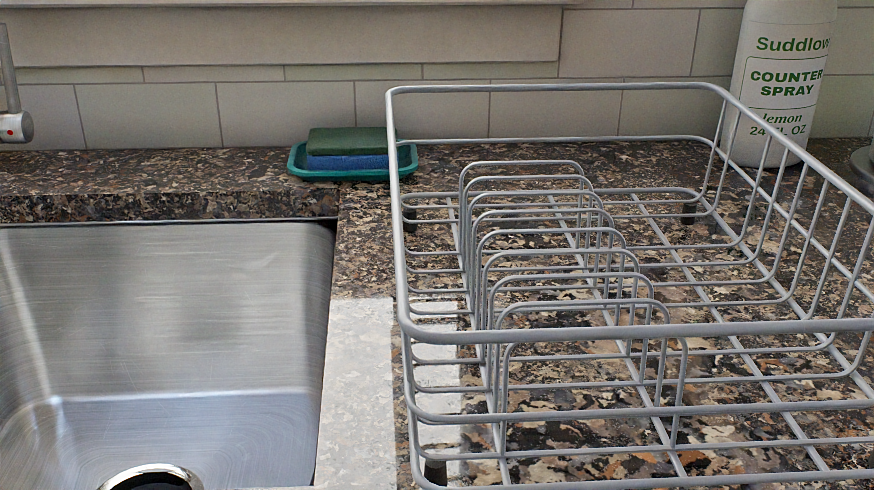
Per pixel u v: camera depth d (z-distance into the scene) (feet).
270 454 2.748
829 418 1.706
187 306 2.876
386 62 2.955
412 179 2.822
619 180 2.826
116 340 2.915
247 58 2.915
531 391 1.780
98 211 2.725
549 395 1.768
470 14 2.893
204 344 2.944
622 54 3.014
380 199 2.672
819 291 1.846
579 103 3.091
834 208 2.633
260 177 2.829
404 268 1.422
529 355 1.900
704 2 2.946
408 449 1.614
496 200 2.671
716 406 1.347
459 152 3.054
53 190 2.720
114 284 2.824
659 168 2.926
